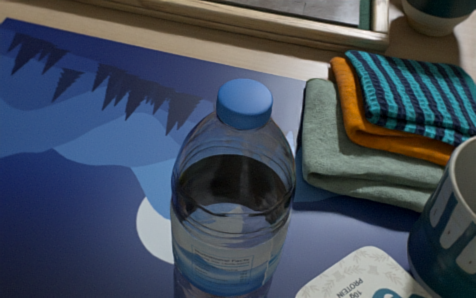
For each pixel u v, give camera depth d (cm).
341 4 51.3
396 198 35.3
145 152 37.5
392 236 34.9
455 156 26.5
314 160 35.9
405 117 37.9
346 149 38.0
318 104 40.9
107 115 39.5
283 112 41.9
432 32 50.9
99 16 47.7
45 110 39.2
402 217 36.1
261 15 47.3
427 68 44.5
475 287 26.5
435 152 37.8
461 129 38.7
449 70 45.0
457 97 41.5
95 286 30.3
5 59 42.4
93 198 34.4
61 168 35.7
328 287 26.2
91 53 44.1
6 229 32.2
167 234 33.1
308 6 50.5
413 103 39.0
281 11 49.5
